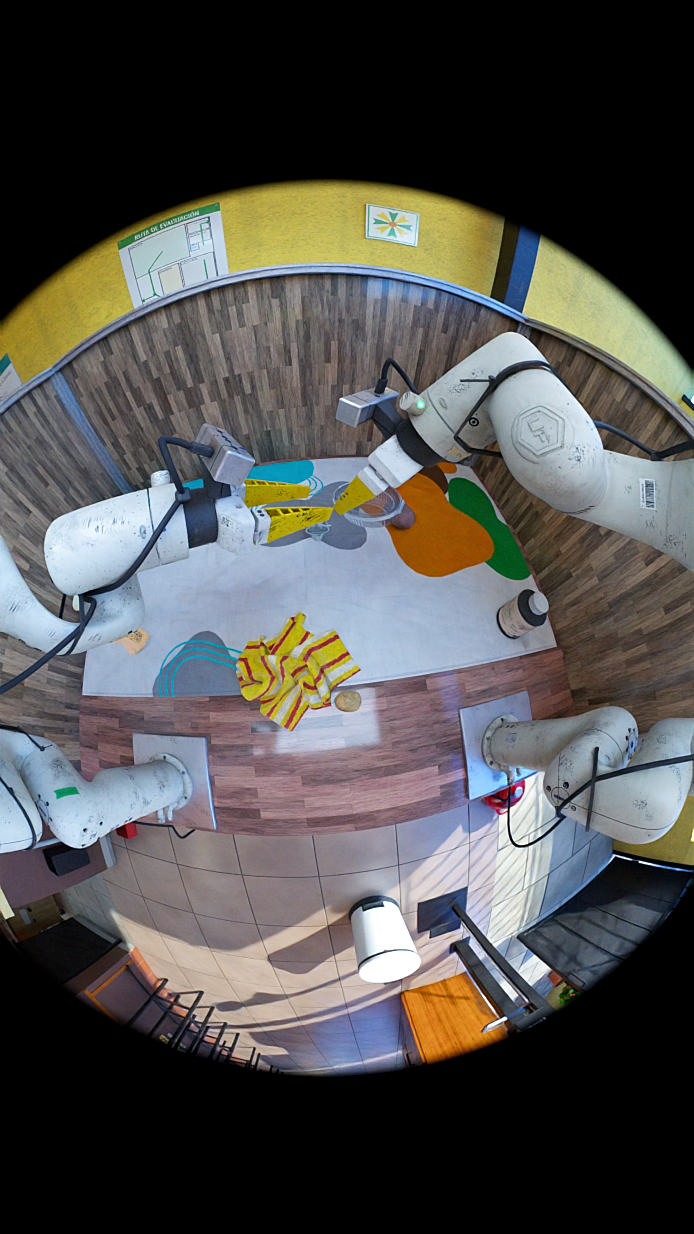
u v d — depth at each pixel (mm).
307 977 488
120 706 466
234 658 508
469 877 776
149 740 433
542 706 455
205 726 459
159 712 466
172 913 653
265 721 465
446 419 142
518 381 74
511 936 471
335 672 492
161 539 169
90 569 139
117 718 455
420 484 694
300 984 447
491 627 526
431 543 608
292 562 587
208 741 449
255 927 681
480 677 488
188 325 241
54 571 116
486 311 195
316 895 793
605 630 348
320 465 724
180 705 473
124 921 514
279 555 595
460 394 118
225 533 207
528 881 680
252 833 383
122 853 784
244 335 317
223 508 193
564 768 169
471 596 554
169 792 342
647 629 224
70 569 125
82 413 324
